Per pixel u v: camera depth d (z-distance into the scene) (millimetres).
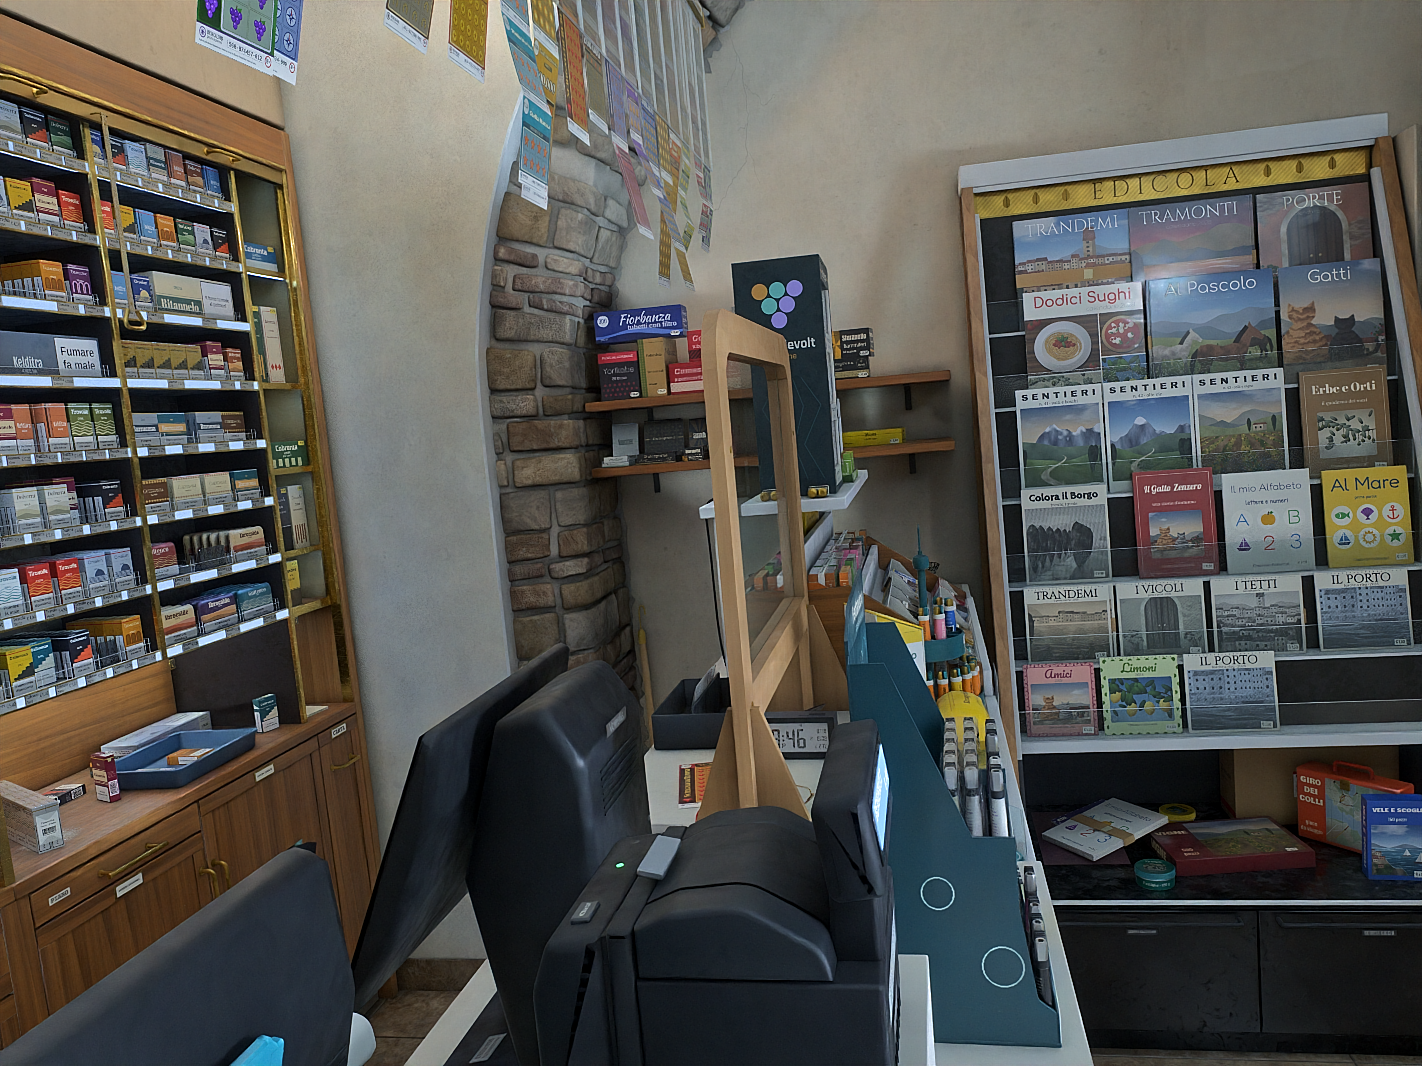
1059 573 2758
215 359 2584
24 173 2172
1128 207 2888
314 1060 561
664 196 2011
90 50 2226
